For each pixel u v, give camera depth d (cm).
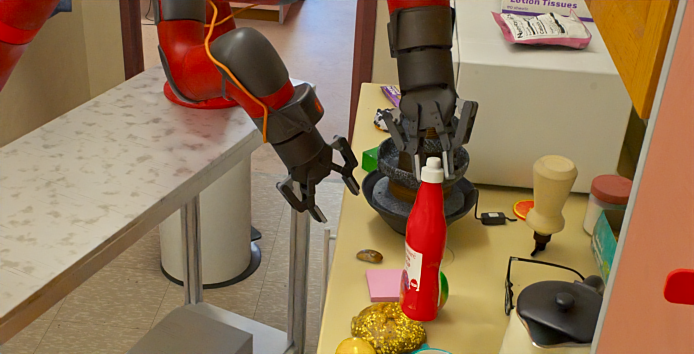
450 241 158.1
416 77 116.2
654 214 73.3
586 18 182.4
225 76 130.2
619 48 96.5
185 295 259.6
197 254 253.0
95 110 192.7
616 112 163.4
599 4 108.1
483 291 145.7
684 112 68.1
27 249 146.6
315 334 273.3
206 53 132.8
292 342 247.1
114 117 190.2
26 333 267.5
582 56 165.9
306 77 444.9
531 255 154.5
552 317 105.2
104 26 325.7
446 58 116.9
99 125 186.6
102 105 195.1
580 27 168.0
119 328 271.5
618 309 81.5
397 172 149.4
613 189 157.0
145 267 299.4
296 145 136.4
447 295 135.2
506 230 162.1
